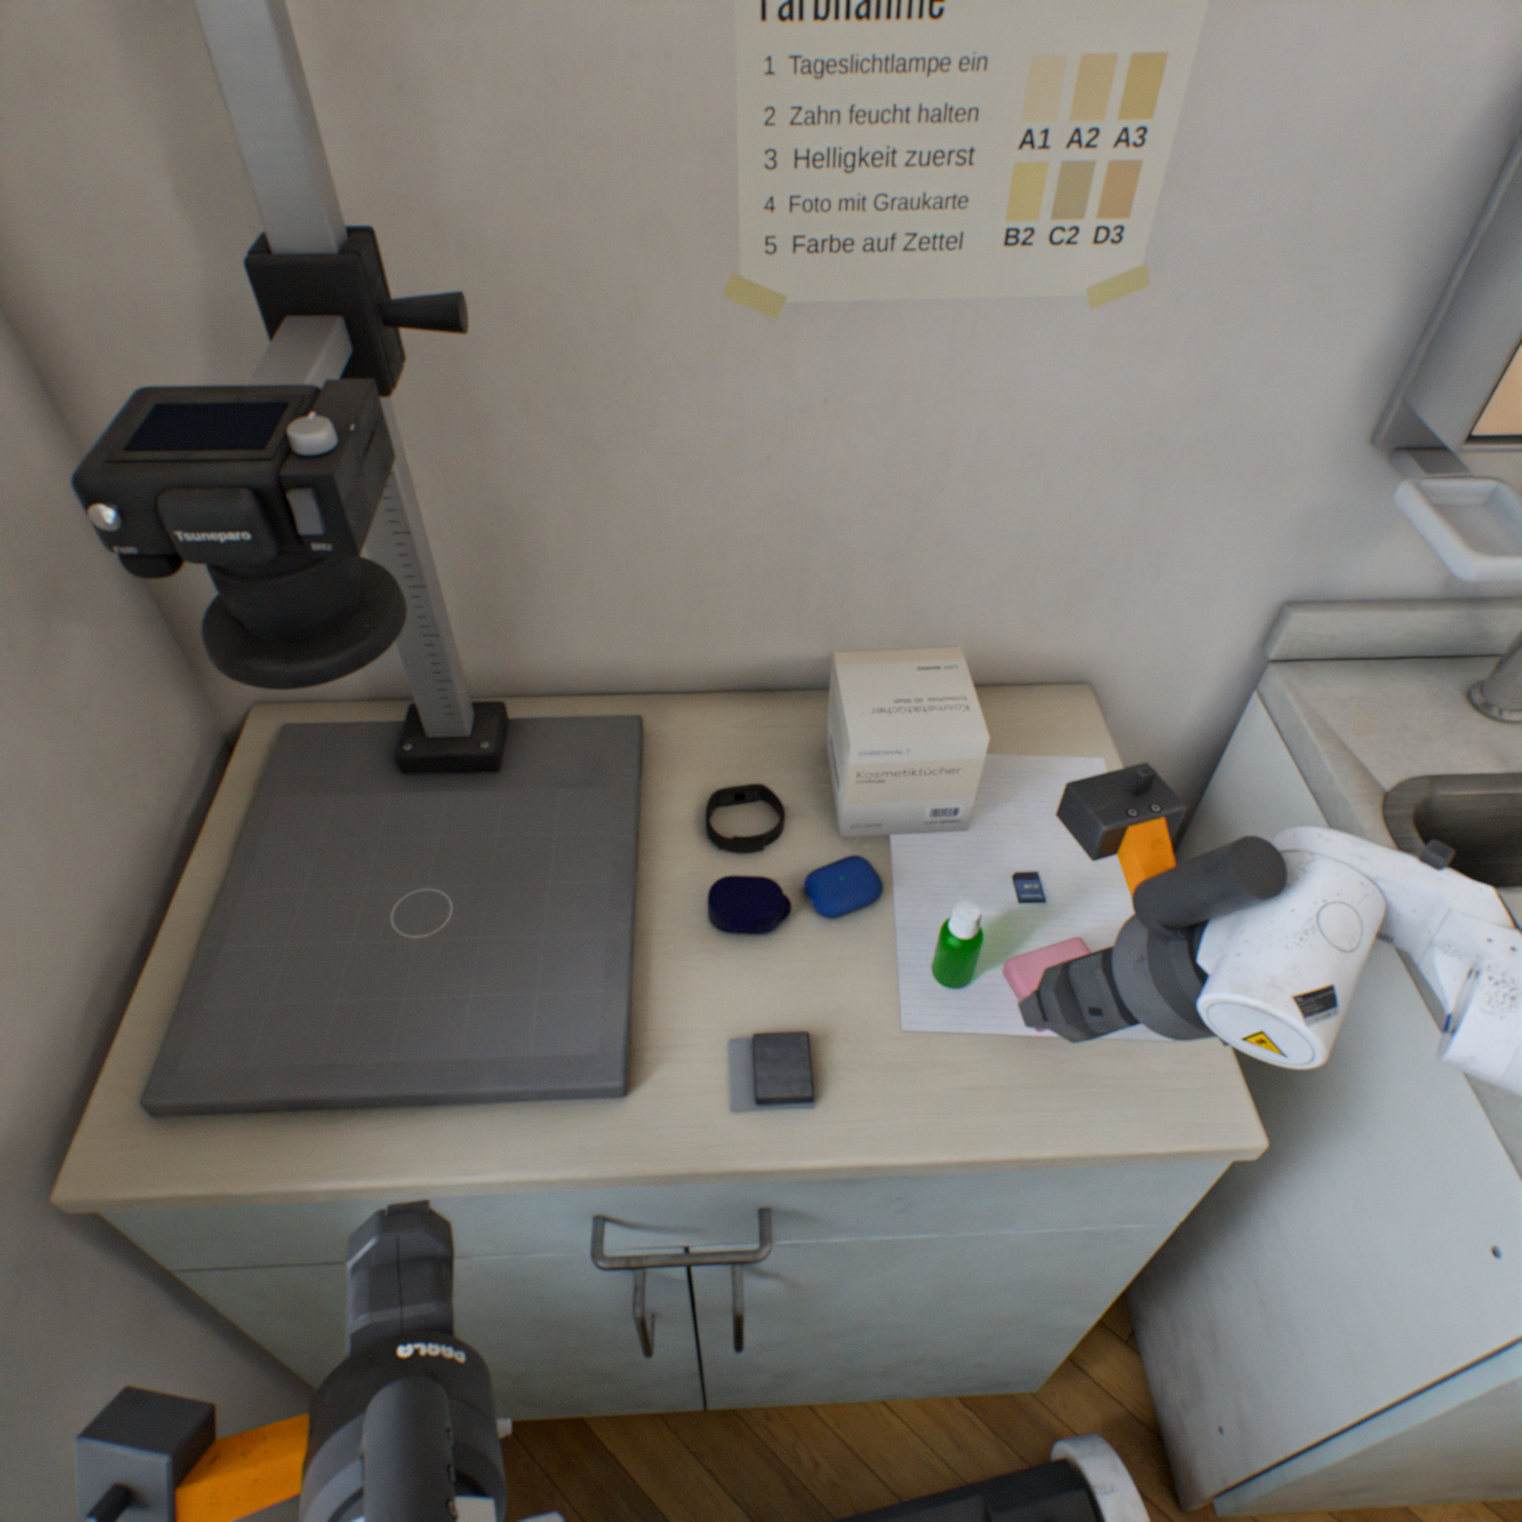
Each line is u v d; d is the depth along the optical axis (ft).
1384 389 2.805
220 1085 2.425
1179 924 1.964
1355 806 2.990
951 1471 4.348
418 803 3.022
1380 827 2.938
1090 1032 2.330
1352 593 3.319
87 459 1.663
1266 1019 1.732
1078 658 3.463
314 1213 2.527
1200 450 2.913
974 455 2.888
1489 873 3.273
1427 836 3.141
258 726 3.329
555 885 2.829
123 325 2.513
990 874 2.964
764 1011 2.658
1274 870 1.782
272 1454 1.558
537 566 3.085
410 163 2.290
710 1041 2.599
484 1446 1.546
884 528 3.049
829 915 2.816
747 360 2.656
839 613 3.273
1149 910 1.996
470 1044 2.504
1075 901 2.904
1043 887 2.936
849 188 2.368
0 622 2.433
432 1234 1.861
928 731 2.798
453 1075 2.451
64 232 2.356
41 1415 2.503
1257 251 2.521
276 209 2.012
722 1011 2.657
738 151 2.302
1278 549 3.177
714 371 2.673
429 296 2.192
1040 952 2.703
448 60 2.154
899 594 3.230
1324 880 1.808
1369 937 1.797
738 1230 2.758
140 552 1.731
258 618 1.876
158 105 2.186
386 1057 2.478
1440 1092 2.650
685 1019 2.639
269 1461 1.546
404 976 2.629
